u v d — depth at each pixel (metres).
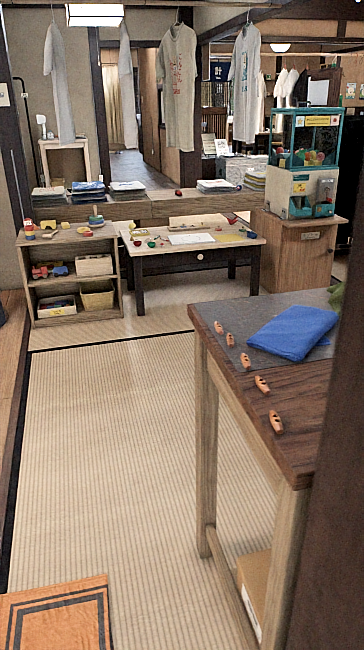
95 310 2.596
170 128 3.124
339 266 3.321
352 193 3.537
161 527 1.321
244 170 5.688
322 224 2.531
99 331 2.467
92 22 3.774
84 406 1.860
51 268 2.563
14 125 2.629
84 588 1.154
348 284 0.372
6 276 3.015
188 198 3.235
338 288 0.925
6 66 2.490
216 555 1.082
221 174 5.773
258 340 0.755
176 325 2.510
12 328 2.524
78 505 1.400
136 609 1.104
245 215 4.842
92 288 2.777
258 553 0.983
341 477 0.423
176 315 2.627
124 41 2.532
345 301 0.380
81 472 1.526
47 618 1.086
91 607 1.109
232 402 0.791
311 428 0.574
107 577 1.182
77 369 2.120
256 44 2.687
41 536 1.300
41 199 3.076
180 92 2.847
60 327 2.522
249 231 2.645
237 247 2.588
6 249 2.938
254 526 1.316
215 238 2.626
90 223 2.532
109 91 11.267
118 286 2.513
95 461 1.572
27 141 5.323
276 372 0.694
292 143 2.407
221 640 1.034
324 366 0.706
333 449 0.431
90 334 2.438
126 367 2.126
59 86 2.651
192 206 3.268
